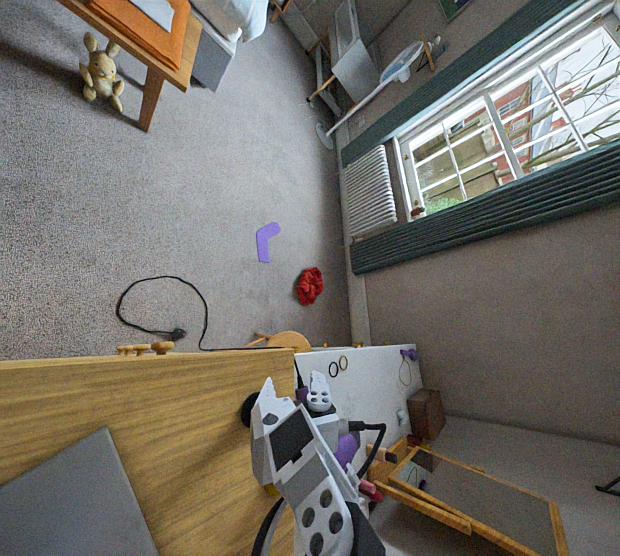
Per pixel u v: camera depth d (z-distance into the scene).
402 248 1.771
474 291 1.447
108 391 0.202
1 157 0.737
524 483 0.733
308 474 0.105
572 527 0.561
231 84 1.641
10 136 0.763
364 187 2.205
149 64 0.779
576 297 1.130
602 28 1.367
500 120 1.609
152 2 0.795
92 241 0.856
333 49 2.271
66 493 0.166
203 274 1.148
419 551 0.512
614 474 0.763
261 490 0.282
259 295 1.379
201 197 1.243
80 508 0.169
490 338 1.339
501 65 1.632
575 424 1.050
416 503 0.554
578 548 0.506
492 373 1.299
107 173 0.944
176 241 1.087
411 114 2.004
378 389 0.819
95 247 0.859
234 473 0.263
